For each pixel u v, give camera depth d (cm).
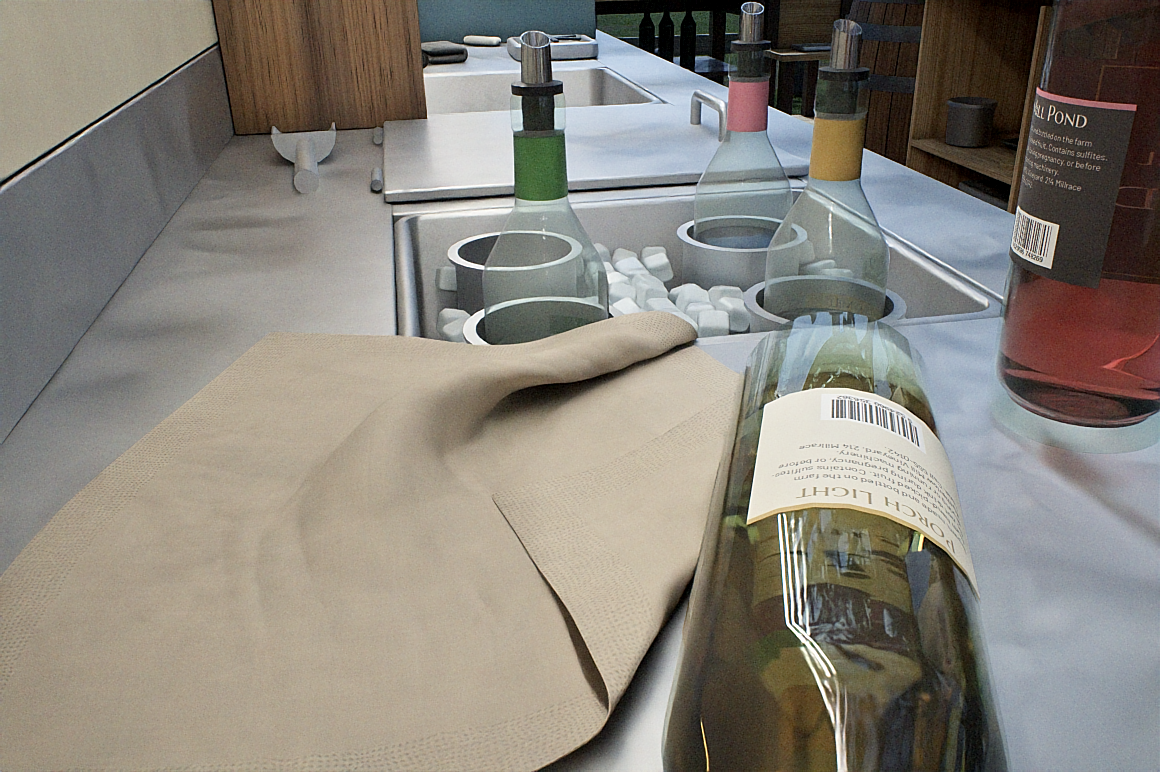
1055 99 37.3
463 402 40.9
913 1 305.3
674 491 36.7
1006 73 300.4
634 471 39.4
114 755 26.8
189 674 29.7
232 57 107.4
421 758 26.5
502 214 79.3
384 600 32.8
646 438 42.9
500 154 93.3
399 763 26.4
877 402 29.4
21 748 27.1
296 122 111.5
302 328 56.1
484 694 28.7
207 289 62.6
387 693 28.8
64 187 54.6
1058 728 27.2
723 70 457.7
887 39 312.6
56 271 52.1
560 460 41.3
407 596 33.0
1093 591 32.7
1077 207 37.4
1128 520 36.6
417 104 113.2
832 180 57.6
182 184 83.2
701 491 36.1
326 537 35.0
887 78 315.1
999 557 34.6
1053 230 38.4
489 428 43.6
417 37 110.2
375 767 26.3
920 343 52.4
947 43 292.9
